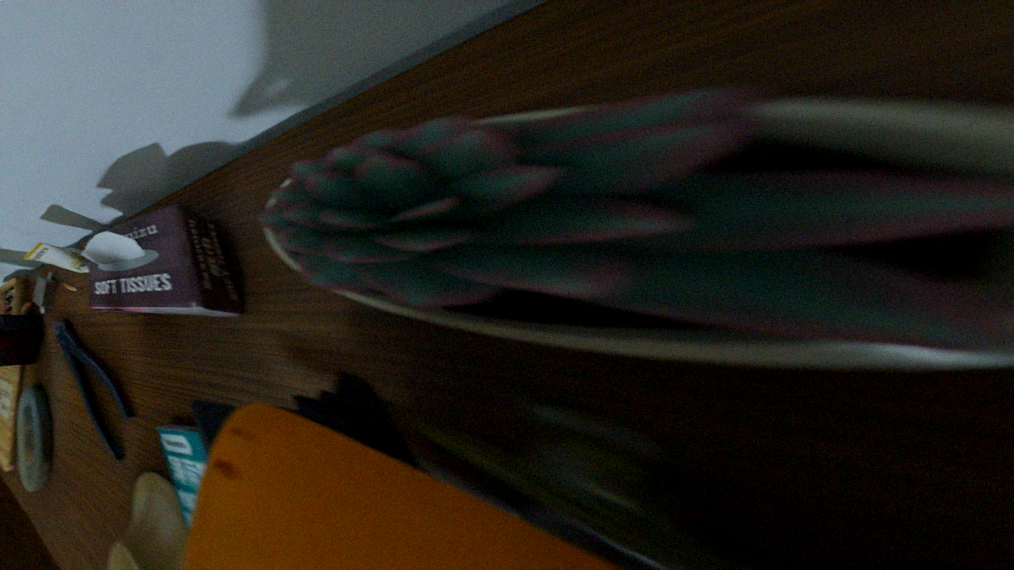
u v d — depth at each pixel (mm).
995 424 99
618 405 114
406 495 69
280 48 160
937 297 72
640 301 81
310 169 120
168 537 184
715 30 125
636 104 85
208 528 59
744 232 75
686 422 110
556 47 139
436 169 92
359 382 125
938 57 111
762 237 74
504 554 63
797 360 78
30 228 389
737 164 91
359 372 144
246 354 179
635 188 78
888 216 70
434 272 94
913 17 114
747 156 91
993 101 107
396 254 93
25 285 577
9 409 450
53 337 409
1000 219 67
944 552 99
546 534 71
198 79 172
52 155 238
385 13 153
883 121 80
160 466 214
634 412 113
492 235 85
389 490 70
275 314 172
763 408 106
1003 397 99
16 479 395
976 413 99
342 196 104
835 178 73
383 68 178
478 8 158
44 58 158
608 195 80
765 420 106
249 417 89
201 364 201
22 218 358
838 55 115
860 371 103
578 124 89
